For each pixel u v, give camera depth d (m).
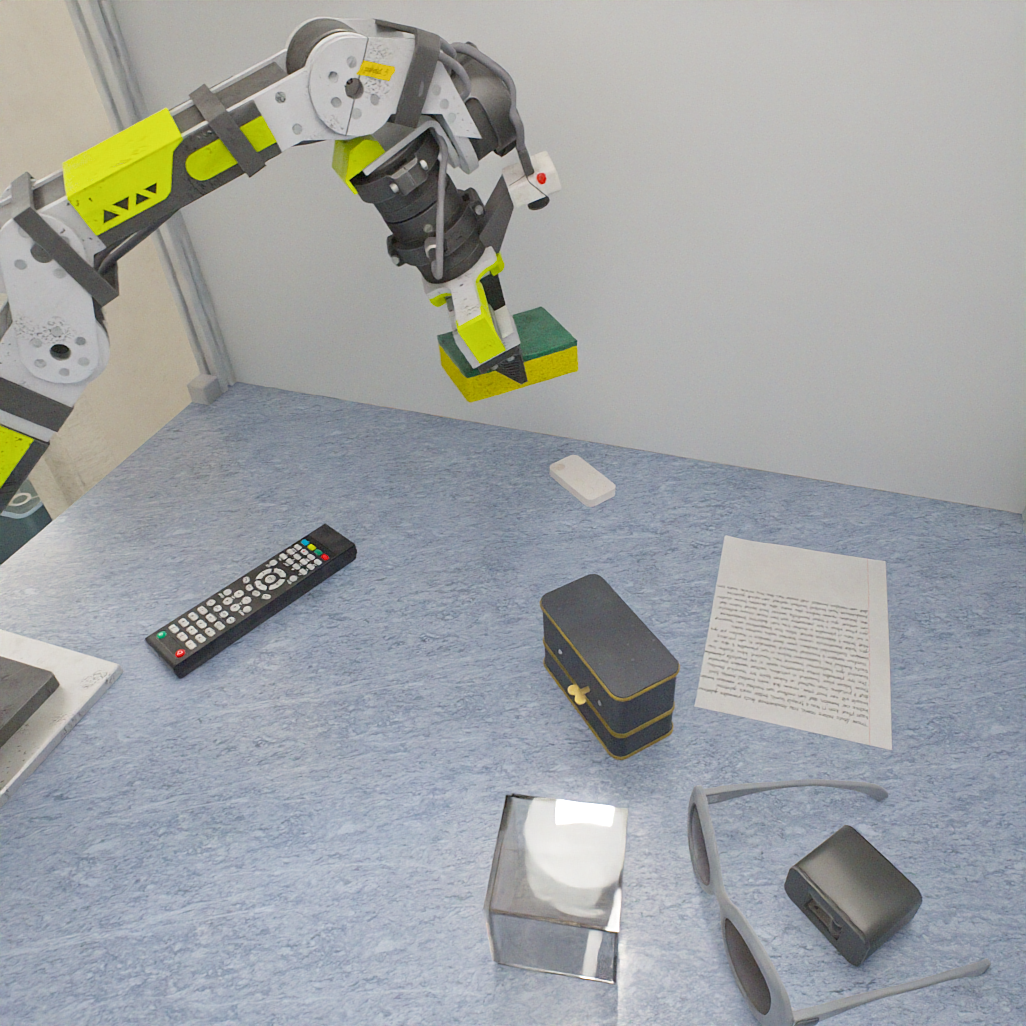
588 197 0.782
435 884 0.585
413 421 1.018
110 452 1.347
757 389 0.846
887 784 0.622
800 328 0.790
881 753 0.641
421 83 0.520
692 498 0.878
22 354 0.525
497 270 0.635
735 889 0.570
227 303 1.030
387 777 0.650
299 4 0.766
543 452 0.955
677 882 0.576
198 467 0.972
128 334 1.359
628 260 0.808
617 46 0.694
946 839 0.589
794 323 0.789
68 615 0.804
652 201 0.764
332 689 0.717
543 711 0.687
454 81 0.557
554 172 0.589
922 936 0.542
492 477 0.925
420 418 1.022
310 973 0.546
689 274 0.795
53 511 1.393
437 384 0.992
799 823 0.603
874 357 0.783
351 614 0.782
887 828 0.597
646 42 0.684
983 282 0.709
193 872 0.603
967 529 0.819
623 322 0.852
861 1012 0.512
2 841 0.631
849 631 0.731
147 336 1.399
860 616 0.743
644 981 0.531
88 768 0.674
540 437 0.977
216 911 0.580
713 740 0.658
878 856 0.544
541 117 0.752
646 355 0.867
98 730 0.701
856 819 0.603
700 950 0.542
